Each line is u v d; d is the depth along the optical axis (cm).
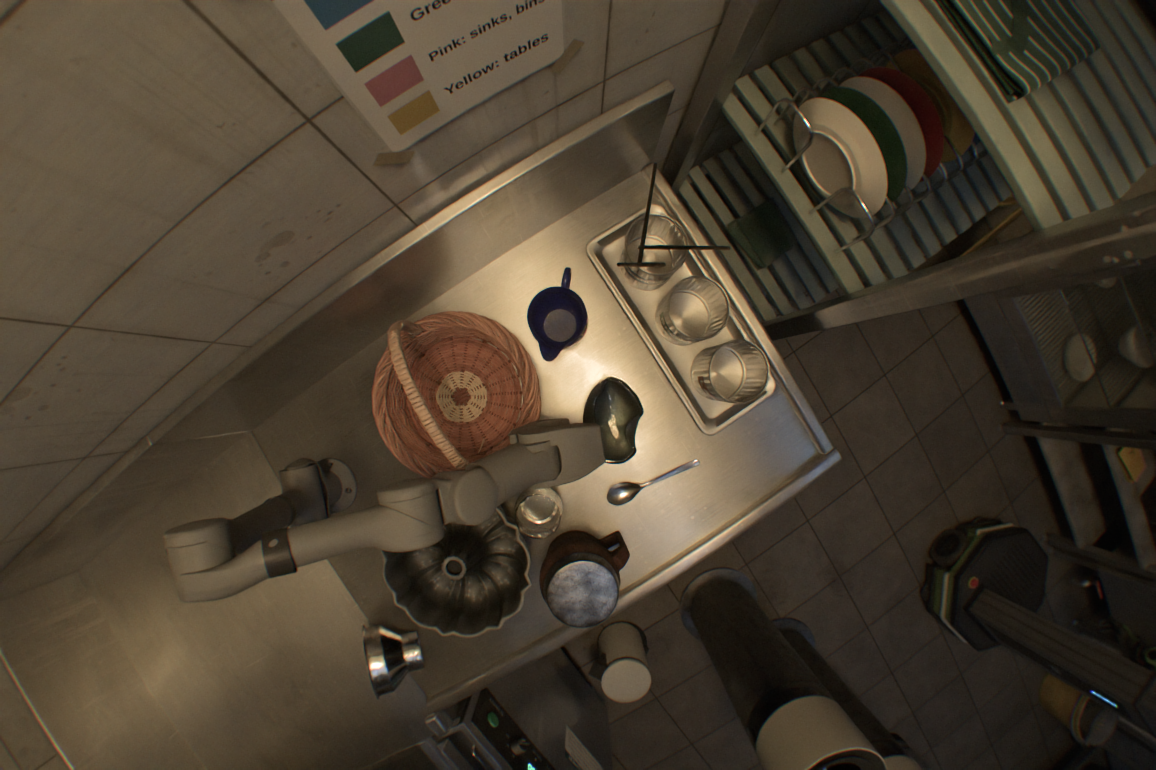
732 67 57.2
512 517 84.4
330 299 59.7
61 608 73.4
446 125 45.0
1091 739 147.8
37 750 54.2
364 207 49.3
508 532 83.1
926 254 71.4
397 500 47.2
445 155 49.9
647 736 170.8
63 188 22.4
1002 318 148.0
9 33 13.5
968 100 34.2
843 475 174.2
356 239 54.3
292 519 61.7
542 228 84.6
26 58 15.0
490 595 82.6
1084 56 33.3
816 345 174.9
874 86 54.3
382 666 71.8
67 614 74.0
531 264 85.3
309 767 82.3
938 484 174.9
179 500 83.0
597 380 85.1
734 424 85.4
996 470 175.6
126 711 73.8
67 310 30.6
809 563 173.3
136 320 38.5
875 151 52.2
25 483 44.8
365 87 33.4
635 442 85.0
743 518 83.0
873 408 174.9
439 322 76.7
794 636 163.3
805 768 76.6
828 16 67.2
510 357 81.0
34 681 60.0
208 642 82.5
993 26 33.5
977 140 59.4
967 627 148.8
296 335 61.3
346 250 55.0
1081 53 33.2
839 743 78.5
